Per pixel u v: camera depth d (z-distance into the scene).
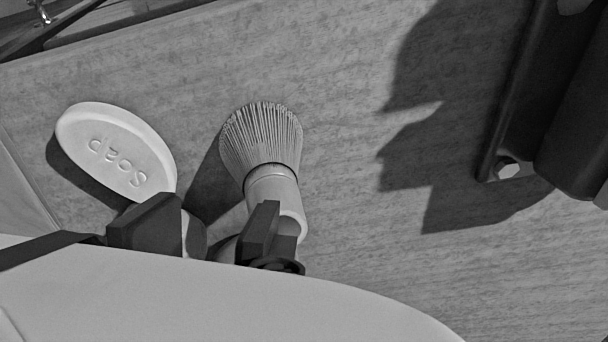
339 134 0.255
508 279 0.351
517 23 0.207
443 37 0.212
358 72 0.227
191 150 0.269
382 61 0.222
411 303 0.382
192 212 0.309
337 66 0.225
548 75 0.214
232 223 0.316
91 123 0.227
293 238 0.104
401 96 0.236
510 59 0.219
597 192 0.212
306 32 0.213
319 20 0.208
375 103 0.240
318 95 0.237
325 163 0.272
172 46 0.221
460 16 0.205
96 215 0.315
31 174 0.288
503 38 0.212
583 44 0.203
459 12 0.204
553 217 0.299
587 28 0.197
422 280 0.357
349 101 0.239
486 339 0.422
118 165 0.252
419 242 0.323
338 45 0.217
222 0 0.223
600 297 0.364
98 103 0.236
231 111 0.247
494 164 0.254
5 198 0.298
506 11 0.203
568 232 0.309
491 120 0.245
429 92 0.234
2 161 0.273
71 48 0.231
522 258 0.331
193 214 0.310
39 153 0.275
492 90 0.232
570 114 0.213
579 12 0.188
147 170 0.251
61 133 0.228
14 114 0.254
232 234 0.324
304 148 0.264
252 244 0.082
